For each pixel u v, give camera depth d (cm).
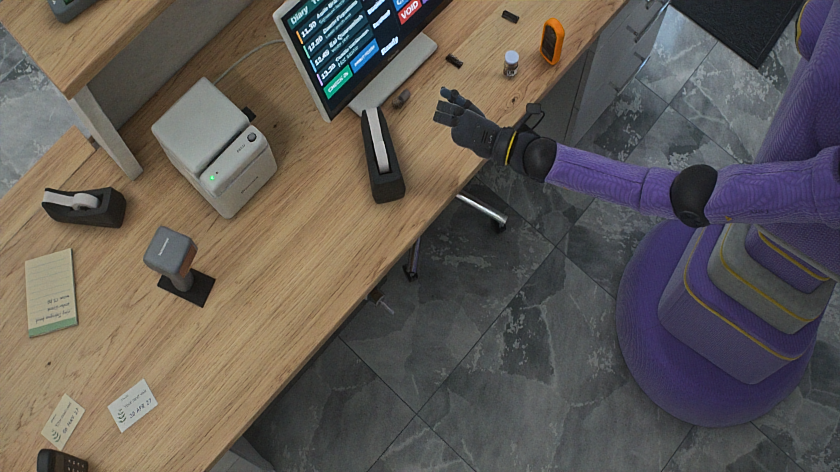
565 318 213.5
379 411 206.3
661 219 222.8
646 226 222.2
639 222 222.8
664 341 191.5
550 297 215.8
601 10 160.7
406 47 156.5
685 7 248.9
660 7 203.4
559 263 219.2
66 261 143.7
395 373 209.8
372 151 146.0
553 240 221.8
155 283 142.3
